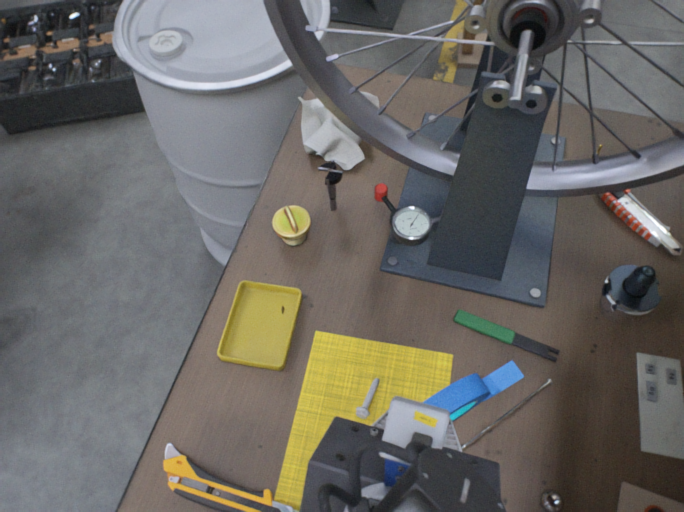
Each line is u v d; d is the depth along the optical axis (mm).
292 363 720
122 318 1707
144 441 1521
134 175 1986
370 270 785
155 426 688
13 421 1559
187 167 1363
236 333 740
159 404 1570
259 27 1213
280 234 775
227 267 795
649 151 676
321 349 726
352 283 776
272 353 725
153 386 1597
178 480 643
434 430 346
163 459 665
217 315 757
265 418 686
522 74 485
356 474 345
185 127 1233
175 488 633
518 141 546
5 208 1930
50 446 1521
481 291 755
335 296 766
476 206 645
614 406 680
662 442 655
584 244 796
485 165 585
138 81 1244
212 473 656
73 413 1565
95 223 1887
